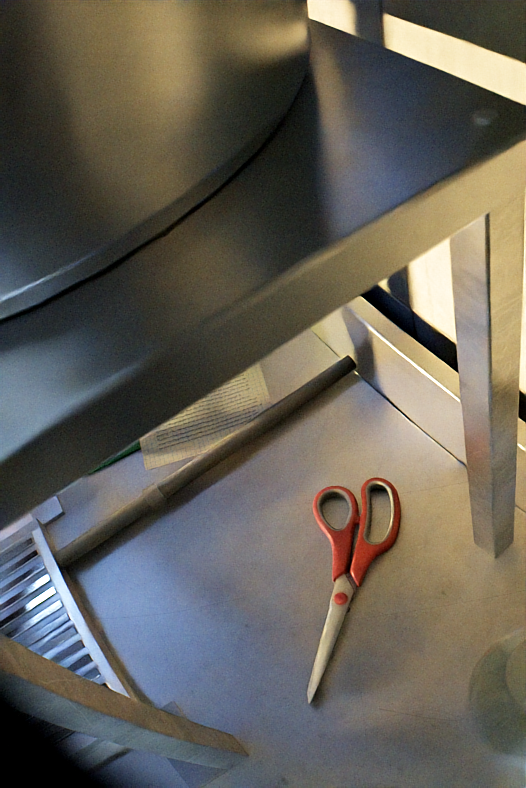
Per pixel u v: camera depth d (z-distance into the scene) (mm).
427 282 503
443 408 500
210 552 435
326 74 269
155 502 450
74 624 342
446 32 354
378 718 339
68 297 154
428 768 308
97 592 379
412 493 504
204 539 444
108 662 317
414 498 501
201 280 164
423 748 322
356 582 425
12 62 115
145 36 148
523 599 428
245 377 593
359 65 276
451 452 539
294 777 288
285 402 552
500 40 328
